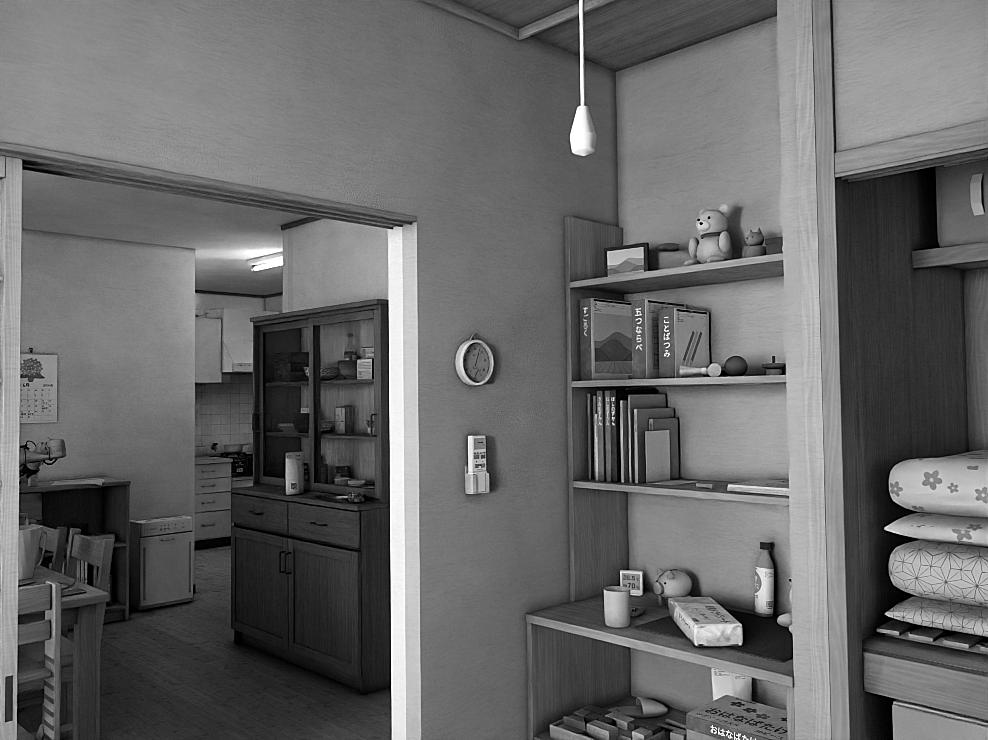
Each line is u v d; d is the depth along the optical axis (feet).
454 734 7.810
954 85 5.828
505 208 8.524
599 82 9.665
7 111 5.396
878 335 7.169
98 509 19.291
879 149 6.138
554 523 8.868
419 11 7.825
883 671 6.320
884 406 7.204
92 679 9.879
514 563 8.434
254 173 6.592
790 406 6.584
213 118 6.371
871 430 6.998
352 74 7.274
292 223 18.016
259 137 6.633
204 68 6.335
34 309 18.534
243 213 17.141
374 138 7.413
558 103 9.152
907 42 6.054
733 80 8.798
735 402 8.714
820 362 6.421
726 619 7.415
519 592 8.469
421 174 7.772
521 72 8.760
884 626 6.765
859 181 7.007
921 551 6.613
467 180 8.173
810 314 6.483
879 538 7.033
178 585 19.646
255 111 6.617
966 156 5.849
